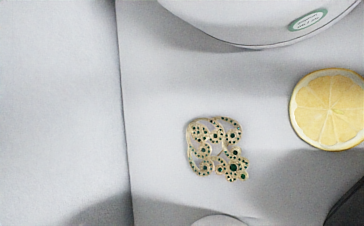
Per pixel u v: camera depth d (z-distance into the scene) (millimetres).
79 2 237
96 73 246
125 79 250
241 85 195
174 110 223
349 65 160
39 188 185
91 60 242
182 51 220
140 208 241
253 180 190
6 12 179
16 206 169
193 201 214
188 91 217
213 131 200
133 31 246
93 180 228
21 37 186
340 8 134
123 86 252
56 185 197
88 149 227
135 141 244
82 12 239
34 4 198
